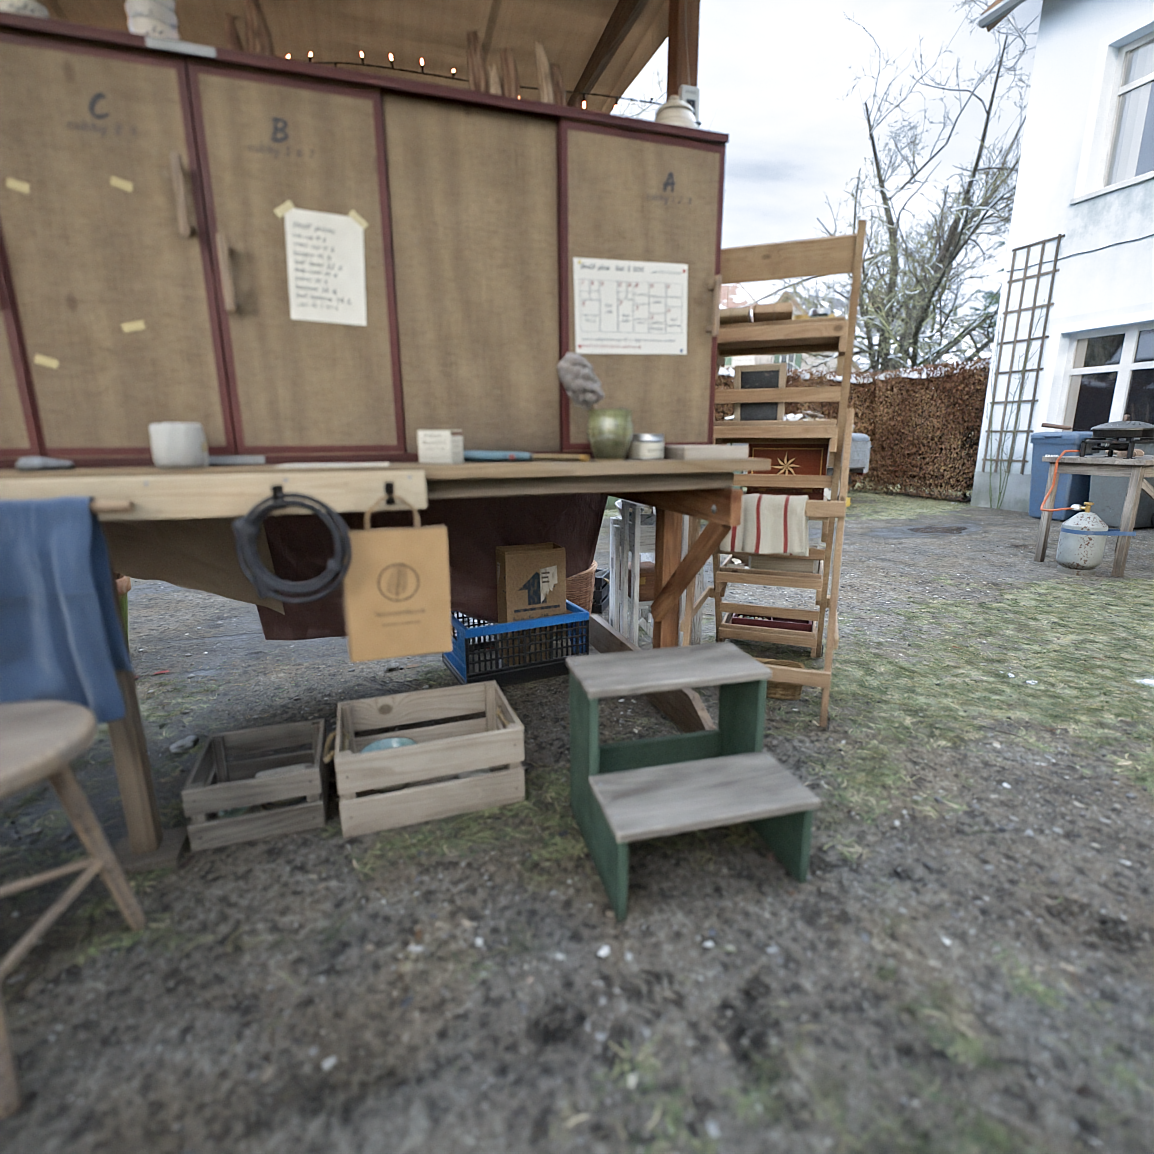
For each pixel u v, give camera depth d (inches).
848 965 40.90
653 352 60.41
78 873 49.81
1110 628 110.53
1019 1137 30.88
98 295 46.01
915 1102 32.52
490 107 51.82
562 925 44.33
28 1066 34.57
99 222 45.11
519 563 89.76
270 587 44.82
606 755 57.09
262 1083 33.61
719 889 47.77
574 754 55.09
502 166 53.10
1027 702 80.62
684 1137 30.94
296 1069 34.34
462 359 55.48
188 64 44.75
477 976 40.19
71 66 42.81
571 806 57.73
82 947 42.60
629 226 57.07
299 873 49.71
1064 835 54.00
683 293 60.08
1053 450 241.53
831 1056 34.93
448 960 41.42
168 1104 32.57
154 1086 33.48
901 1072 34.04
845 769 64.74
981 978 39.89
